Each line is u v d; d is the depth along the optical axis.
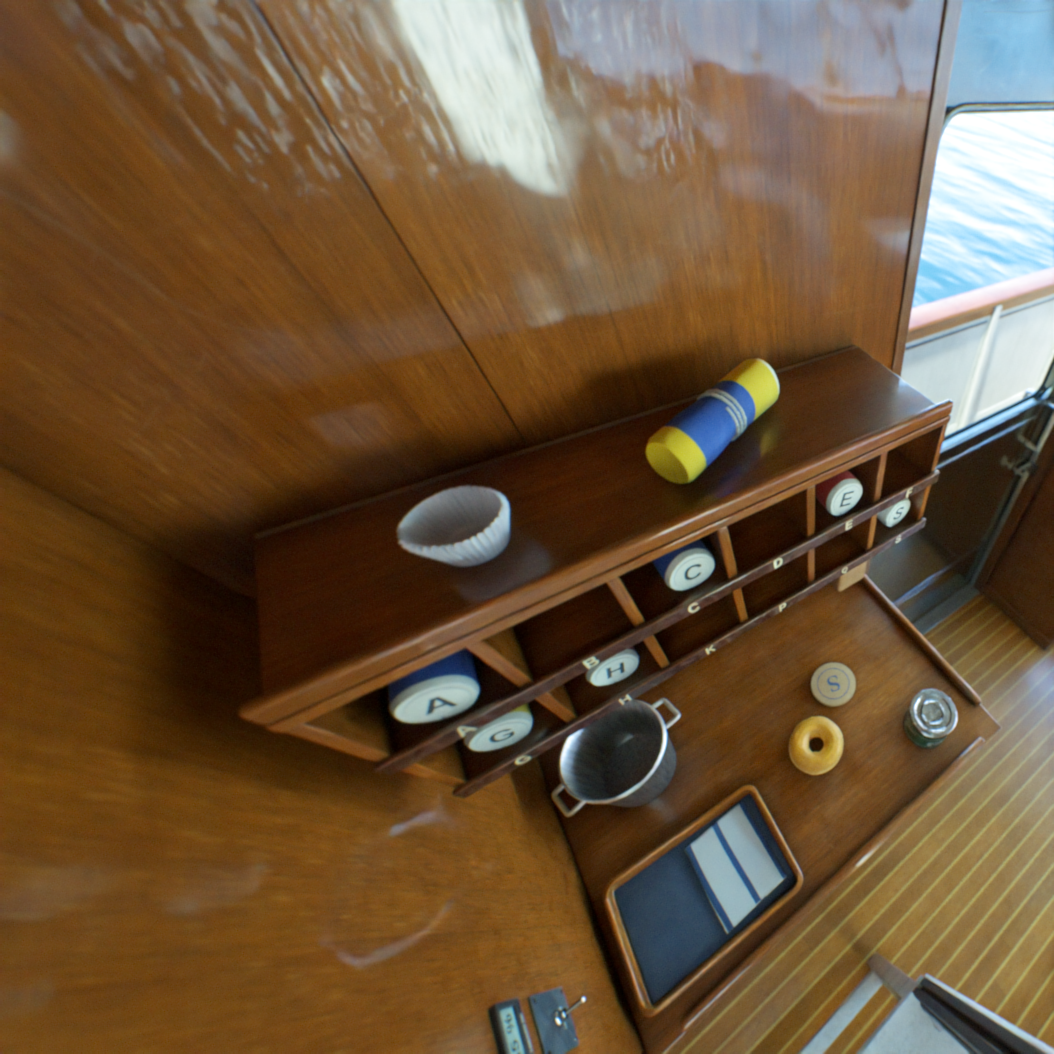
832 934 1.393
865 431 0.534
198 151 0.255
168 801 0.266
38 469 0.290
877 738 0.890
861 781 0.840
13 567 0.257
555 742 0.483
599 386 0.473
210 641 0.345
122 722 0.266
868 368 0.619
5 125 0.220
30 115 0.222
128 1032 0.205
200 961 0.241
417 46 0.277
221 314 0.296
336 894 0.330
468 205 0.333
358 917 0.336
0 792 0.208
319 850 0.336
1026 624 2.078
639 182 0.385
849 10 0.399
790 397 0.561
